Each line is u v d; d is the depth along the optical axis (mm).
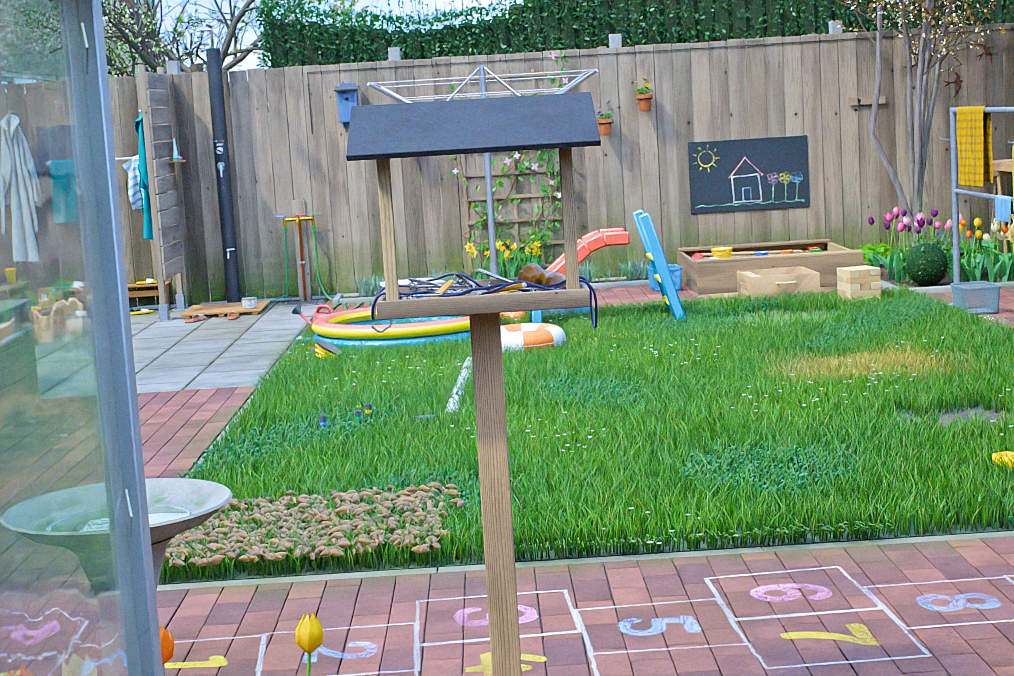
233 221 12813
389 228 3071
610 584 4784
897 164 12974
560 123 3038
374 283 12792
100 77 1319
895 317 9542
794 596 4560
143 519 1374
